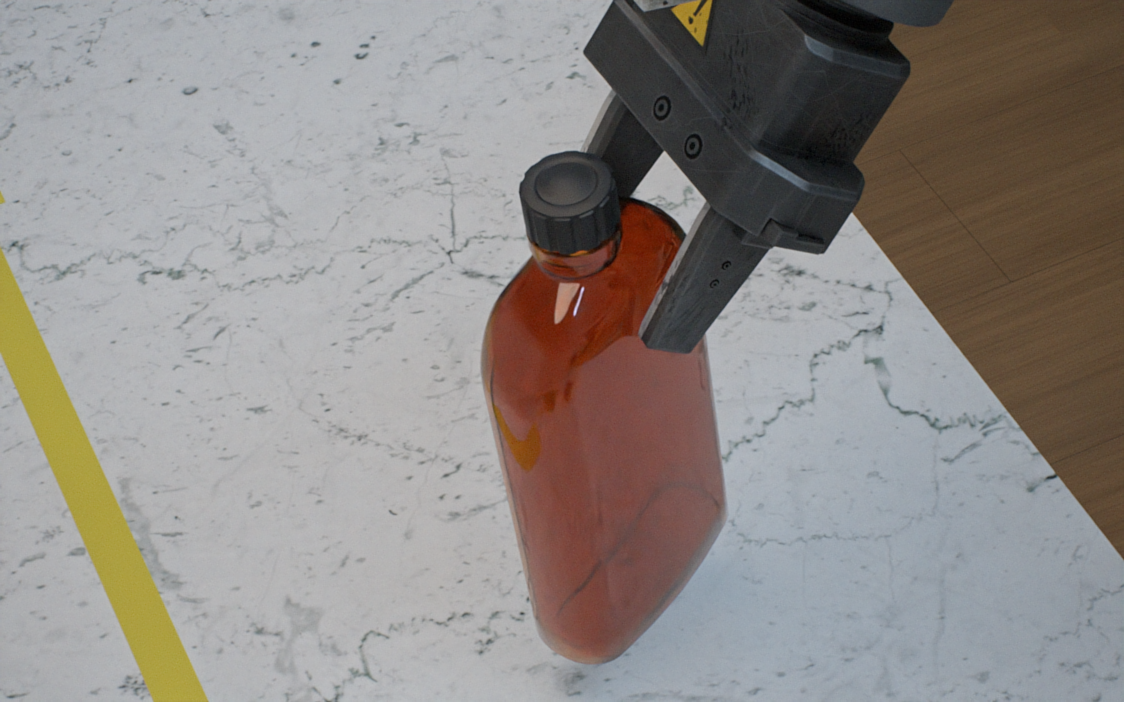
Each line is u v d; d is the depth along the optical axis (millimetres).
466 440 1231
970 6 2702
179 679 1155
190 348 1290
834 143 967
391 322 1288
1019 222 2489
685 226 1311
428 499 1210
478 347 1270
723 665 1131
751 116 952
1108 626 1124
